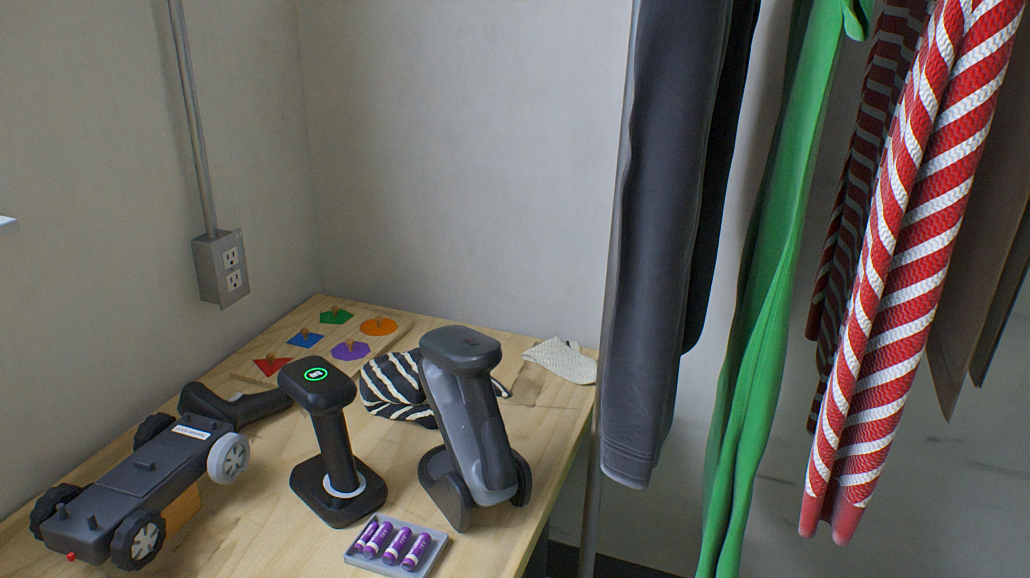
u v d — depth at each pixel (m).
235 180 1.192
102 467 0.969
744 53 0.894
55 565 0.822
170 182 1.062
